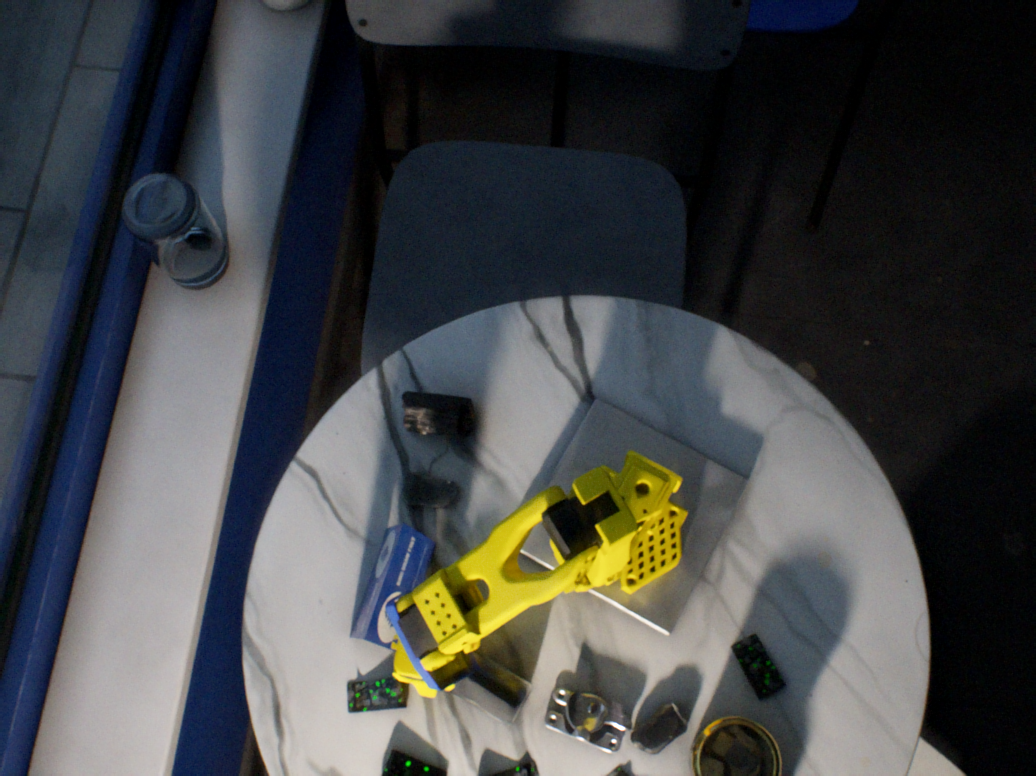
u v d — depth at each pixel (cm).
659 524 94.2
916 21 199.6
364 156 180.8
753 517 95.6
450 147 139.4
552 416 98.4
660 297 132.7
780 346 179.4
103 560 113.3
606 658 91.8
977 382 177.5
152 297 122.6
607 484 69.9
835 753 89.3
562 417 98.4
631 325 101.2
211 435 117.5
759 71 196.1
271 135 129.2
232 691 141.6
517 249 135.1
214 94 131.0
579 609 93.0
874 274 183.5
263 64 132.3
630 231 135.7
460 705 90.5
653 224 135.8
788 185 188.8
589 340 100.7
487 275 134.0
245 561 141.4
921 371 178.1
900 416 175.7
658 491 87.8
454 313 132.3
